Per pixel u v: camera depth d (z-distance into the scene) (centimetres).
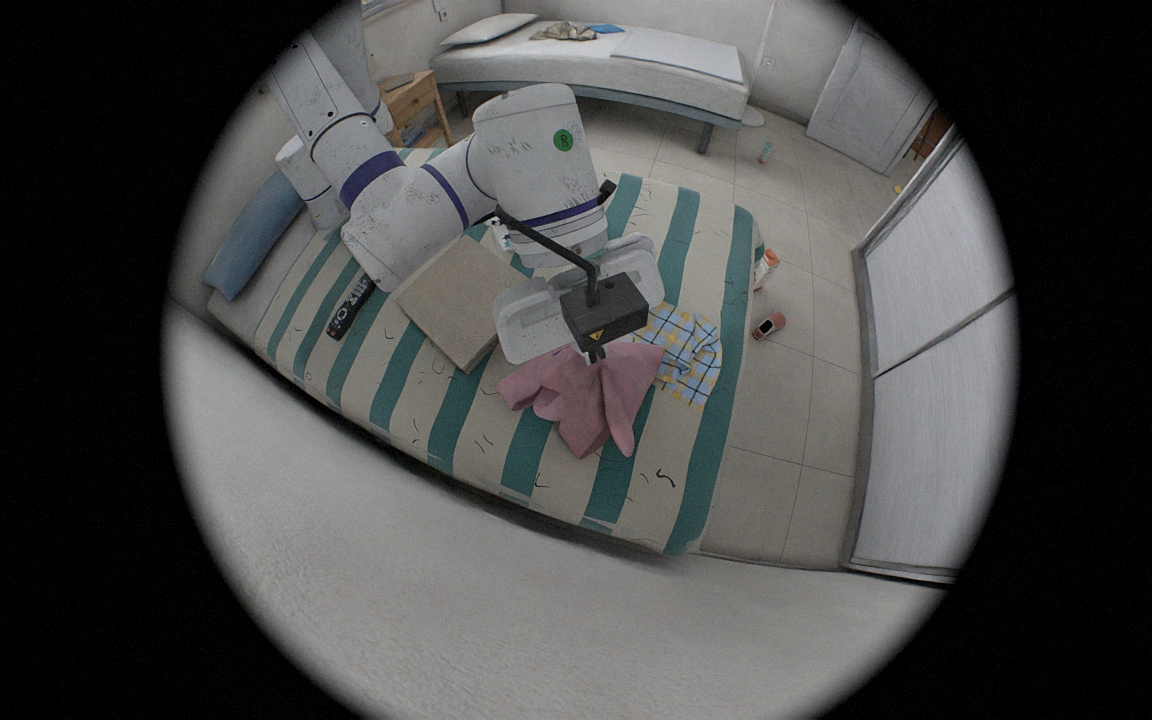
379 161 27.9
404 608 14.7
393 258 30.5
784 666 16.8
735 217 80.4
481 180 30.5
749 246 78.3
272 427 34.2
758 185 159.4
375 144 27.5
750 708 11.1
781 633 25.1
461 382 63.5
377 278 30.4
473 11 149.8
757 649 20.8
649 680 14.7
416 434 59.5
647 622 26.1
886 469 86.7
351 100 25.0
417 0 103.0
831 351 122.2
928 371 77.7
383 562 19.5
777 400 114.5
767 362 120.2
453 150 32.1
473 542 36.5
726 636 24.2
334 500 25.8
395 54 120.3
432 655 11.3
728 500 101.6
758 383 117.0
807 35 128.7
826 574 76.3
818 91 164.2
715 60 130.9
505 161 25.7
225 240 71.0
